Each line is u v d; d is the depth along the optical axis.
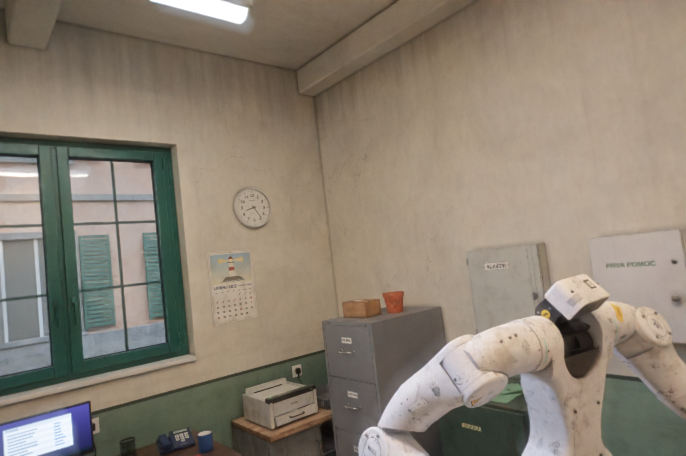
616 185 2.222
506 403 2.262
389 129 3.338
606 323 0.988
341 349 2.853
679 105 2.023
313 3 2.946
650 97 2.102
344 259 3.789
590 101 2.294
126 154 3.061
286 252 3.638
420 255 3.168
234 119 3.497
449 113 2.934
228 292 3.293
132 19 2.903
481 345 0.864
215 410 3.135
